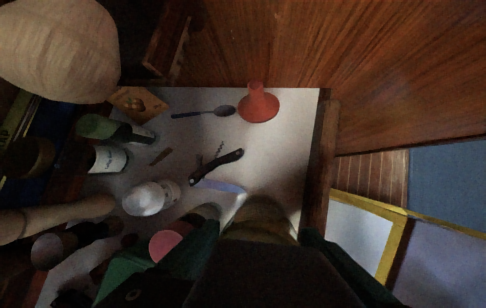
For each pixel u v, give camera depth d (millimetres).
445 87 188
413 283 227
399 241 254
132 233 231
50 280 258
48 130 247
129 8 129
